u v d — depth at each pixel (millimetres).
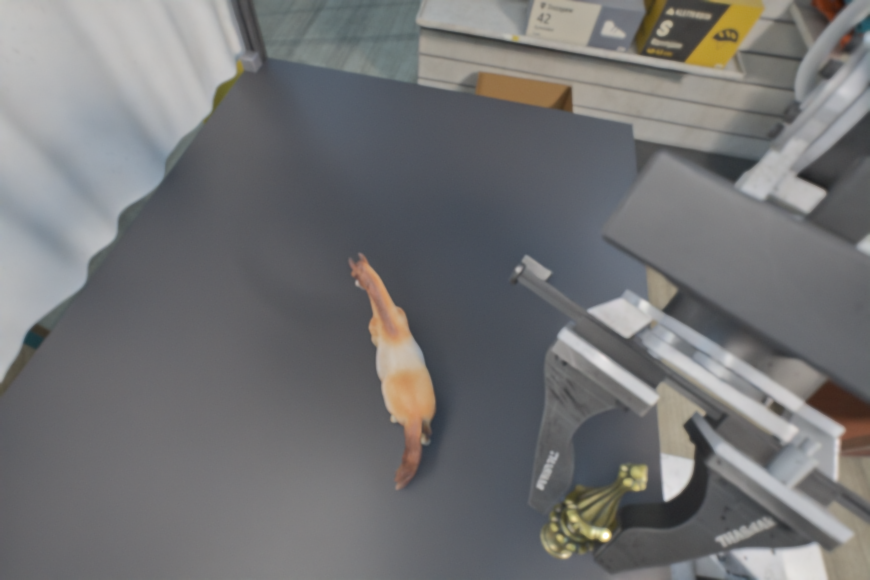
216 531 440
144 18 598
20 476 454
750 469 143
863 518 146
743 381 147
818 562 725
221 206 660
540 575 440
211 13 731
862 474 1276
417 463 417
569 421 175
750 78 1533
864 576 1139
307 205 673
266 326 562
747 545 152
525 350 571
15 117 468
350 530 449
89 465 463
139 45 605
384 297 435
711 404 163
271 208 665
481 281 622
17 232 480
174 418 494
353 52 2212
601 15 1245
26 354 565
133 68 606
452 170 734
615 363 164
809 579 712
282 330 561
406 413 403
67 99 512
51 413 488
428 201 694
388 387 407
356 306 587
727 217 97
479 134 788
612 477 494
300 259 620
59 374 511
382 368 426
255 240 631
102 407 495
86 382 508
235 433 491
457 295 607
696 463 174
